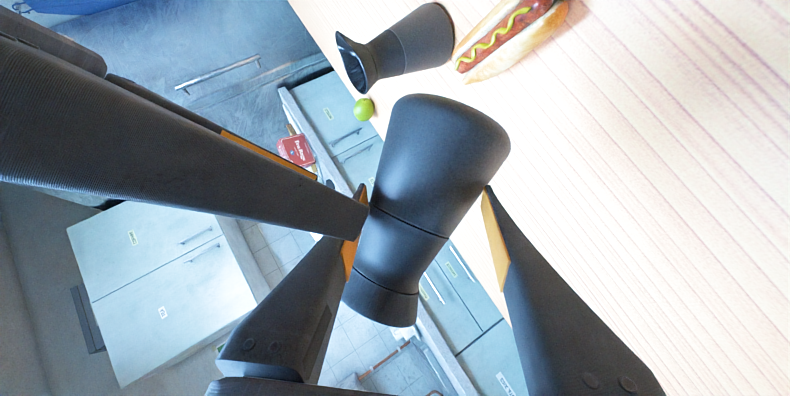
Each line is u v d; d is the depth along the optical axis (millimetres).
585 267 430
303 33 1282
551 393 92
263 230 1681
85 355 1410
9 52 60
